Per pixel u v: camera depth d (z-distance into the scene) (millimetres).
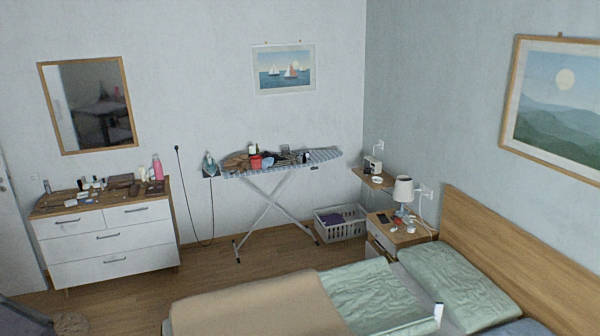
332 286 2212
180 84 3100
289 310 2010
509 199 2122
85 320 2685
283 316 1971
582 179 1666
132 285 3141
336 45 3422
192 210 3524
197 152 3347
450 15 2365
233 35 3102
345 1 3307
